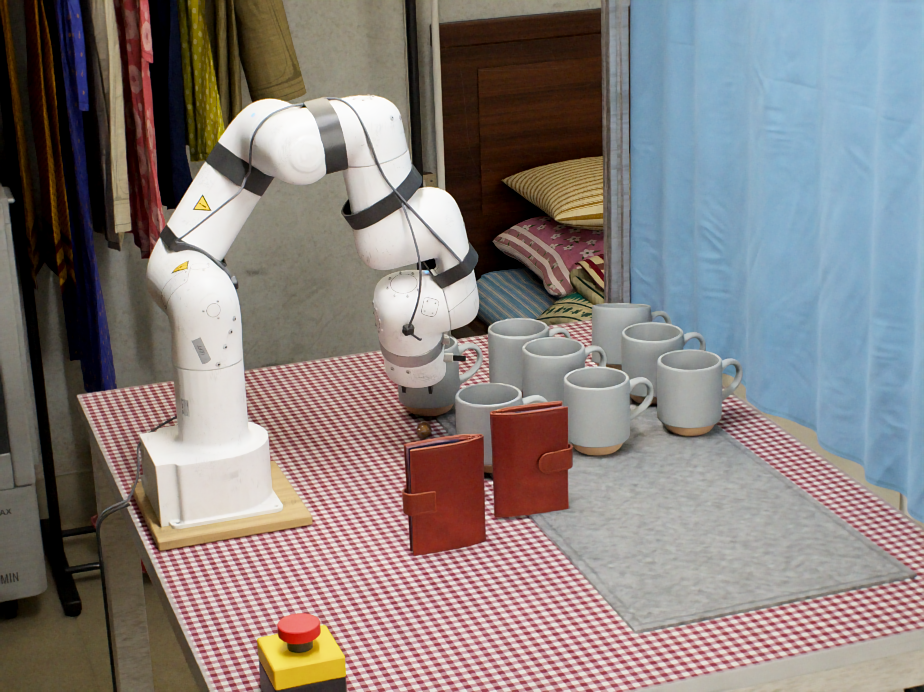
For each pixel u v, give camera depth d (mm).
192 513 2127
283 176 2086
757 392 2441
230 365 2117
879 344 2149
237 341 2120
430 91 4024
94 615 3639
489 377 2504
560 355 2450
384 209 2136
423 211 2157
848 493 2185
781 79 2279
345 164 2104
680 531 2093
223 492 2132
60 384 3955
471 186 4067
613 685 1786
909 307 2105
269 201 3982
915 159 2049
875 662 1873
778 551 2037
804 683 1852
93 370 3655
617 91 2688
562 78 4054
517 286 3958
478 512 2079
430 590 1987
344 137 2096
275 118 2100
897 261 2103
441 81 3972
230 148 2179
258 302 4042
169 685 3372
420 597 1973
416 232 2155
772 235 2349
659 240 2702
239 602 1976
